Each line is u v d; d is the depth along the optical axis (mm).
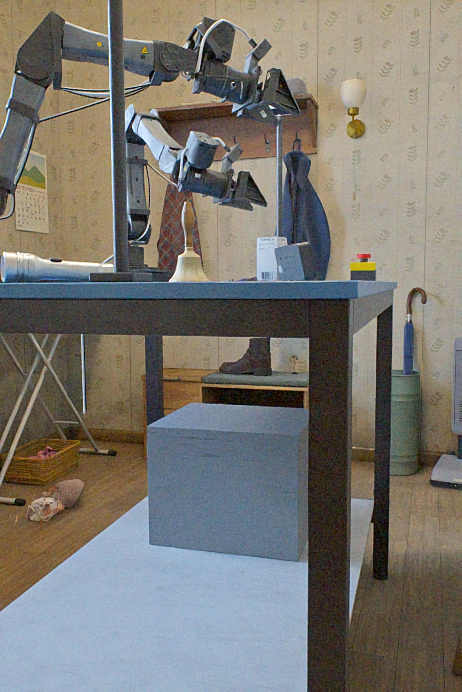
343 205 3189
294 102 1291
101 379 3691
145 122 1664
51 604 1349
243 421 1670
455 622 1709
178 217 3302
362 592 1878
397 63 3050
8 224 3197
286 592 1395
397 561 2085
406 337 3094
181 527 1624
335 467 727
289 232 3080
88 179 3593
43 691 1060
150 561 1555
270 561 1551
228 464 1571
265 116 1378
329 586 743
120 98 783
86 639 1215
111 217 3573
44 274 940
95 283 779
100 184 3574
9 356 3230
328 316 713
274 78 1250
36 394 2944
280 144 1921
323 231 3145
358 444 3282
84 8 3501
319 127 3187
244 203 1654
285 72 3211
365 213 3161
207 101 3155
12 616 1301
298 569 1506
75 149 3599
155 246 3511
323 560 742
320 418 726
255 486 1557
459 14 2950
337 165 3179
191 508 1611
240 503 1572
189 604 1345
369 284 847
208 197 3394
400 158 3087
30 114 1153
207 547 1609
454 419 2942
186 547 1625
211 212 3397
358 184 3158
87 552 1609
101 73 3508
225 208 3372
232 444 1563
